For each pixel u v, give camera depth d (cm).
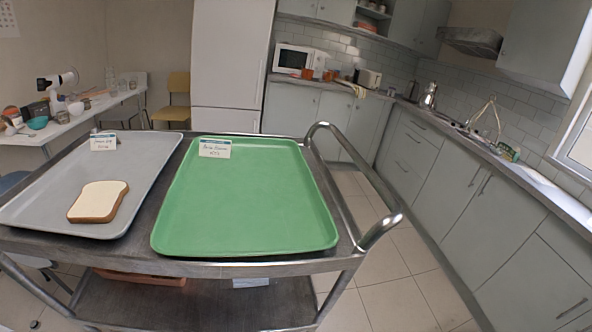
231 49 134.4
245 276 27.3
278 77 158.3
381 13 167.1
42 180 25.2
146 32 155.8
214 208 36.1
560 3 57.5
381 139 219.8
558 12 59.8
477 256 99.1
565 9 56.0
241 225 34.2
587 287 40.2
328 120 191.1
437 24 177.2
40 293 22.4
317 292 106.8
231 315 47.6
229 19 122.5
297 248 32.5
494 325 75.8
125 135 49.0
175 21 159.2
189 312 44.7
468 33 115.9
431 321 94.8
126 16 140.2
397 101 186.6
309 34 195.7
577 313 40.9
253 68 145.5
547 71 73.3
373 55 218.9
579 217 51.0
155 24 154.5
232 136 58.0
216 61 136.5
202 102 150.1
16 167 71.2
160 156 45.9
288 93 170.8
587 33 52.1
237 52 136.6
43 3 67.5
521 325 61.9
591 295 38.1
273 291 57.1
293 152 60.6
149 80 182.4
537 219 67.6
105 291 39.5
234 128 167.6
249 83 150.9
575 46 55.9
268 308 52.0
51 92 71.9
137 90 136.0
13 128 48.9
